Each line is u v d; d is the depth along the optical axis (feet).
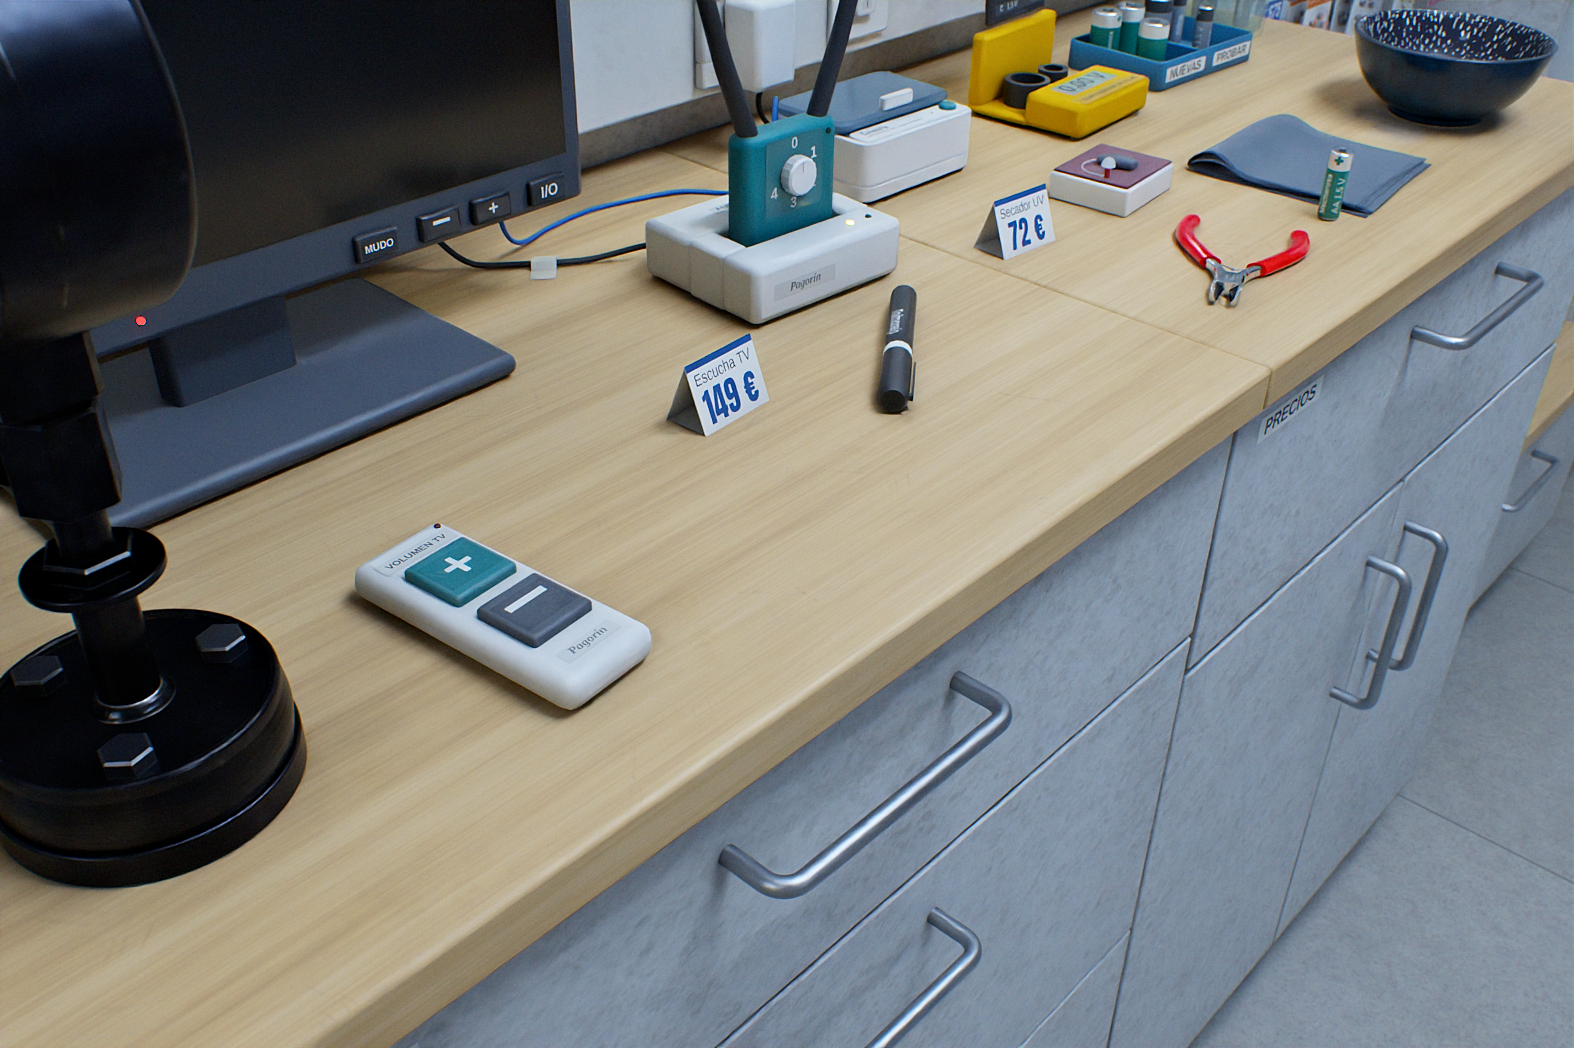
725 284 2.872
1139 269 3.152
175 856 1.661
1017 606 2.457
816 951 2.393
